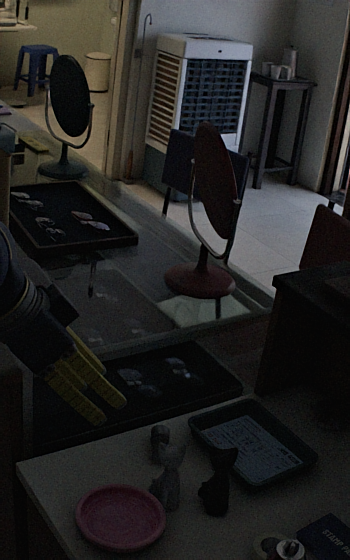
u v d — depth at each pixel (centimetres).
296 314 118.7
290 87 437.4
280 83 427.9
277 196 453.5
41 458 102.3
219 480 94.2
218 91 406.9
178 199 413.9
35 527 104.1
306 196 461.5
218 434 111.7
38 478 98.3
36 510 101.7
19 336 67.5
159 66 404.5
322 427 116.7
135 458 105.3
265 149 448.6
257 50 454.4
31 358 68.6
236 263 353.2
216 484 94.2
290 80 434.9
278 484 103.5
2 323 67.3
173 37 388.0
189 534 92.2
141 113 428.1
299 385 128.6
